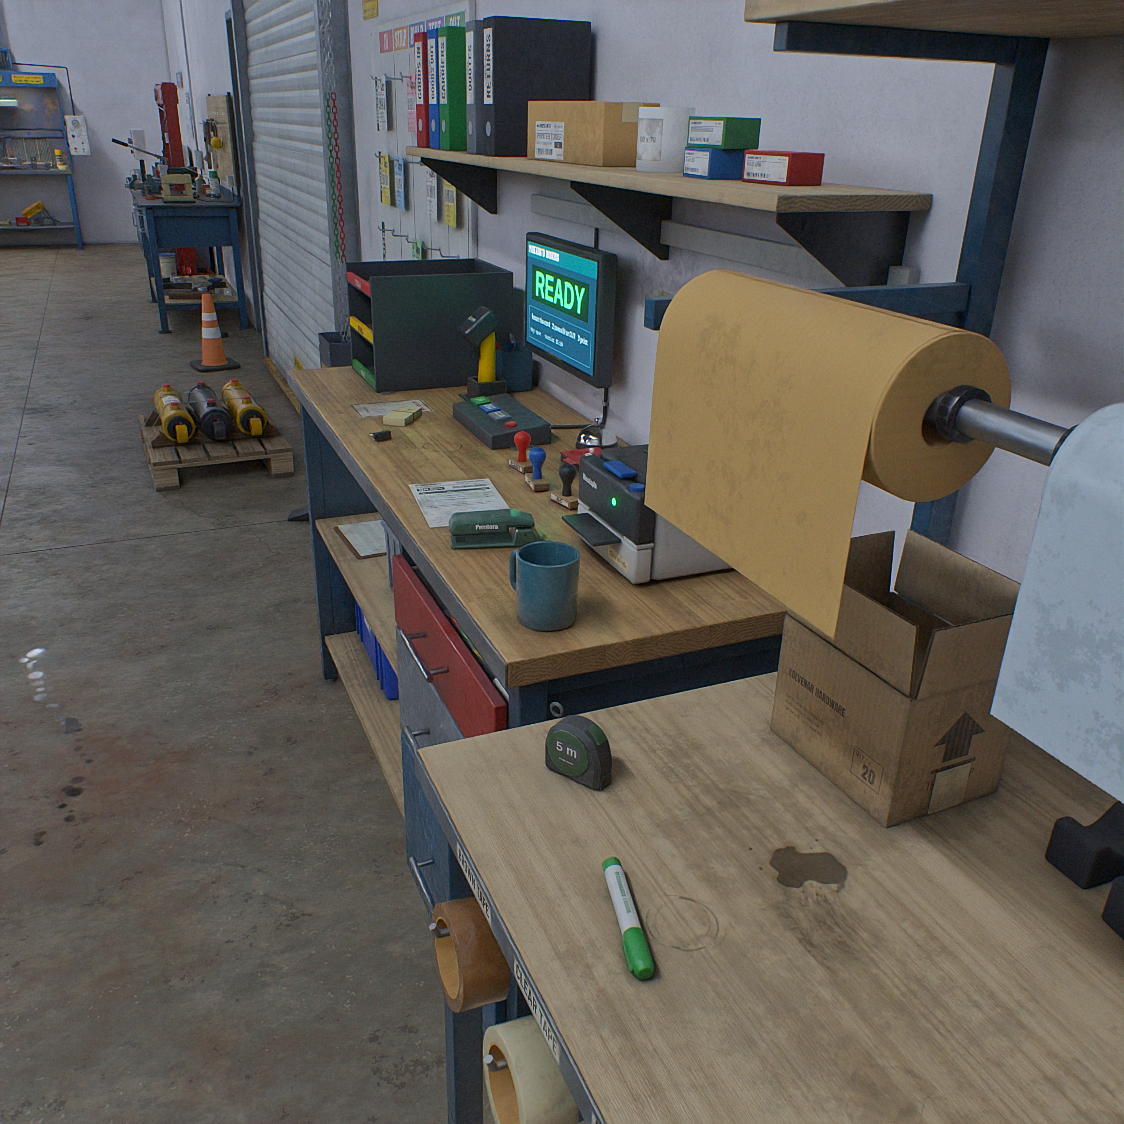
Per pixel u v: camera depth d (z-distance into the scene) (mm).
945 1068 759
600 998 811
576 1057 760
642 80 1819
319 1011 1860
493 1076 883
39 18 11034
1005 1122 719
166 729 2690
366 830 2331
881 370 660
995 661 981
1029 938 883
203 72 8463
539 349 2231
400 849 2274
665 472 923
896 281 1271
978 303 1120
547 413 2261
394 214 3435
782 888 933
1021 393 1142
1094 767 554
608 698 1361
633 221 1767
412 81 2953
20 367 6335
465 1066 1291
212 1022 1831
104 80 11491
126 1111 1665
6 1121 1644
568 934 874
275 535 3934
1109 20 842
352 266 2501
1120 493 516
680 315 877
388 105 3311
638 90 1837
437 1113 1675
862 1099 733
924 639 1136
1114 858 935
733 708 1217
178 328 7571
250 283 7551
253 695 2856
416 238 3230
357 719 2756
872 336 686
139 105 11721
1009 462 1171
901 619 934
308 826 2339
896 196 1199
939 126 1197
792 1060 762
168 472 4339
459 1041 1268
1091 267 1037
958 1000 818
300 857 2242
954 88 1168
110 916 2065
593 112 1658
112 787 2456
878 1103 730
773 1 892
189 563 3673
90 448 4875
